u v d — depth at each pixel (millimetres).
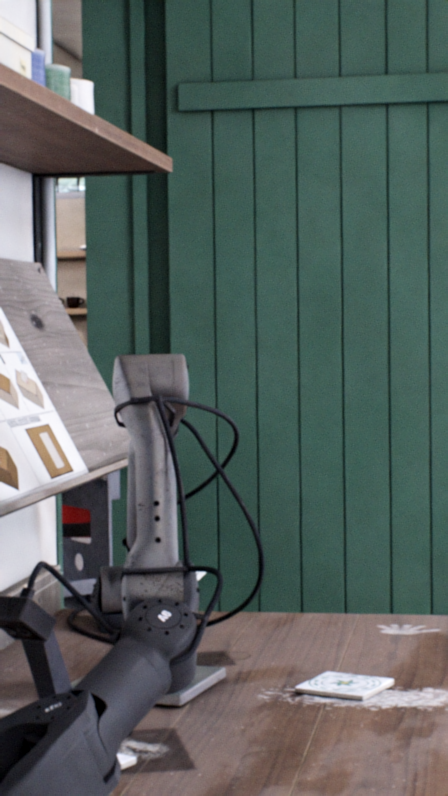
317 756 1529
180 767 1498
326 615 2281
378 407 3281
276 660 1976
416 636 2117
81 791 1281
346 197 3271
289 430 3316
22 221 2252
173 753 1548
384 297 3268
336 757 1525
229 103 3289
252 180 3303
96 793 1296
